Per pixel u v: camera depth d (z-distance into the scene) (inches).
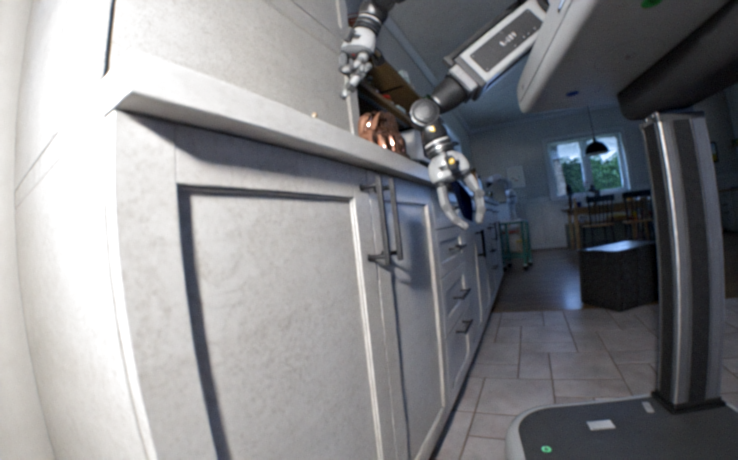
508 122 242.82
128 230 8.90
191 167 11.18
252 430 12.29
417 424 28.91
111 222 8.70
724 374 34.68
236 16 24.21
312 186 17.86
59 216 11.92
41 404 19.36
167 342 9.54
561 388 45.10
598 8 12.97
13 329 19.01
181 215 10.96
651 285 73.47
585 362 51.49
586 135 215.55
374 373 21.71
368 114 32.84
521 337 70.34
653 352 47.97
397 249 24.12
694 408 19.67
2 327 18.34
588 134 214.55
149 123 9.76
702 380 19.83
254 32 26.08
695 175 20.34
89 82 13.92
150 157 9.74
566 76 21.22
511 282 132.88
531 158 237.21
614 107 203.73
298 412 14.94
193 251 11.25
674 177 20.96
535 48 21.60
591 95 25.08
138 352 8.62
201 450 9.77
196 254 11.35
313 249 17.81
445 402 37.03
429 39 121.99
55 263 12.62
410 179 32.26
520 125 240.04
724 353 39.79
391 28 109.15
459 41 124.30
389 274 25.70
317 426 16.04
